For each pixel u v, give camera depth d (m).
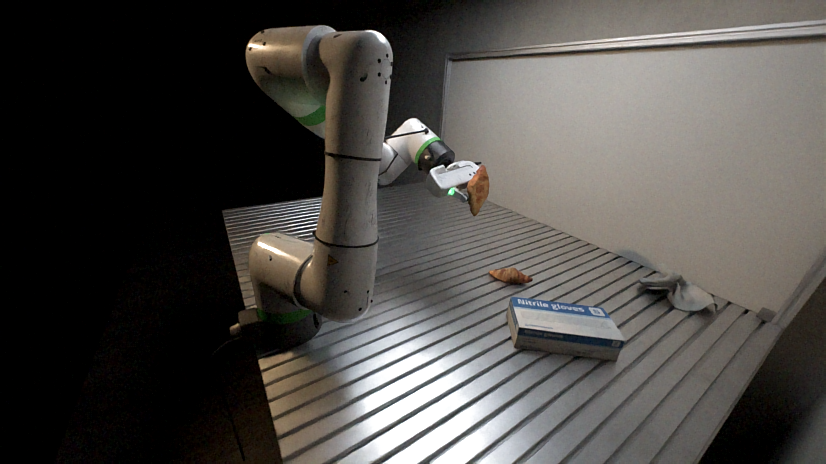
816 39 0.741
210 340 1.797
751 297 0.921
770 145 0.833
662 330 0.830
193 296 2.150
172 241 2.849
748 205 0.889
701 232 0.989
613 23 1.170
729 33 0.841
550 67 1.297
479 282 0.999
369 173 0.522
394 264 1.084
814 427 0.719
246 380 1.569
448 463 0.512
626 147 1.119
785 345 0.942
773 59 0.801
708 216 0.967
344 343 0.738
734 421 1.081
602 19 1.199
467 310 0.869
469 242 1.261
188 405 1.437
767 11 0.854
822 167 0.769
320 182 4.746
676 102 0.979
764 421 1.014
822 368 0.888
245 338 0.698
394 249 1.175
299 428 0.560
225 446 1.284
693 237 1.008
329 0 3.421
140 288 2.204
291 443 0.529
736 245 0.927
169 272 2.399
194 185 4.342
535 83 1.367
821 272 0.784
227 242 2.879
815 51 0.745
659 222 1.079
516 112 1.477
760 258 0.890
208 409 1.424
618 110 1.118
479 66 1.611
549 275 1.057
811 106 0.765
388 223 1.395
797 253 0.830
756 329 0.869
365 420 0.571
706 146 0.940
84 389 1.485
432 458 0.528
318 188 4.472
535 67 1.352
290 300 0.617
